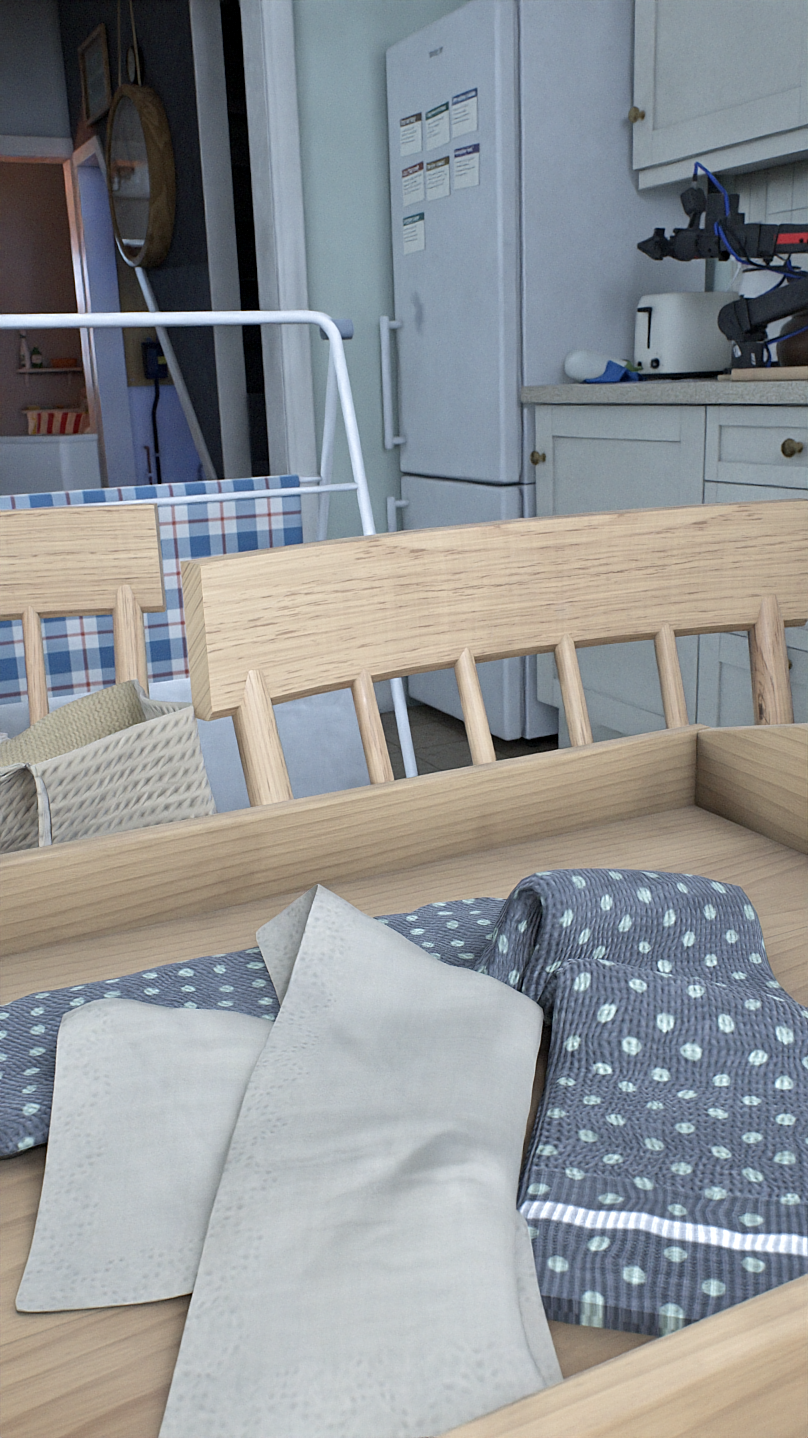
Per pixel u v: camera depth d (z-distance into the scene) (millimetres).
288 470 3296
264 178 3128
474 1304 240
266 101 3050
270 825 477
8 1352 260
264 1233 271
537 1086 349
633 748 546
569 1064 341
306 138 3116
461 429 3070
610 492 2674
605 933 379
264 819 476
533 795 529
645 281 2986
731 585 765
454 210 2940
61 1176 308
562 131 2796
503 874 498
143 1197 299
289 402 3241
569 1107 325
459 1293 242
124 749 607
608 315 2961
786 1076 330
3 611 903
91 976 425
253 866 478
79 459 3866
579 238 2878
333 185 3175
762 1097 325
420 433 3265
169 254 4379
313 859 489
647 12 2715
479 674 3181
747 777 532
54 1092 326
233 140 4946
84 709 770
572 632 739
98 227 5373
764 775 522
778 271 2313
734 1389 206
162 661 1479
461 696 709
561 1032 343
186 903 469
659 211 2959
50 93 5266
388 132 3208
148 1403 245
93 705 770
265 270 3216
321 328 1413
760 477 2250
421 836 509
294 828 482
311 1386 240
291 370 3222
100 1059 332
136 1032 337
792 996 393
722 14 2529
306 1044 335
